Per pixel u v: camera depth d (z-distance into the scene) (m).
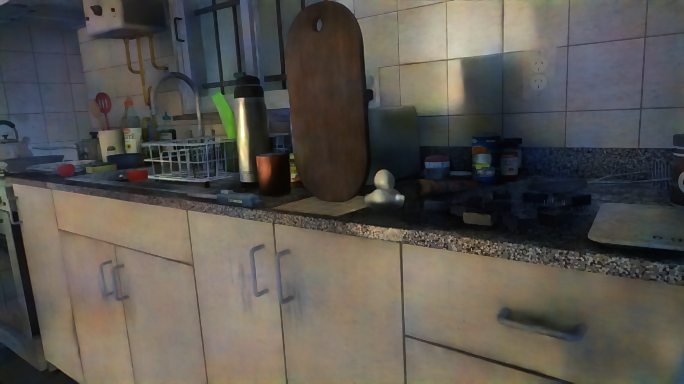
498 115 1.201
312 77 0.934
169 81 2.048
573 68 1.076
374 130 1.035
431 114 1.314
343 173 0.917
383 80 1.389
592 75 1.056
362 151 0.873
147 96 2.175
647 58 0.988
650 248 0.549
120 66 2.273
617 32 1.012
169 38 1.993
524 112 1.161
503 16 1.151
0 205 1.868
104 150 2.008
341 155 0.913
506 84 1.174
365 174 0.879
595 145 1.077
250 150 1.153
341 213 0.847
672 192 0.728
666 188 0.891
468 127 1.255
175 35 1.935
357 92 0.858
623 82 1.022
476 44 1.202
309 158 0.980
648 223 0.618
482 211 0.705
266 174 1.049
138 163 1.883
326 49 0.894
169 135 1.954
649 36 0.980
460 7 1.211
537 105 1.139
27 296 1.905
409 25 1.307
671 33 0.957
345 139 0.898
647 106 1.003
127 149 1.979
